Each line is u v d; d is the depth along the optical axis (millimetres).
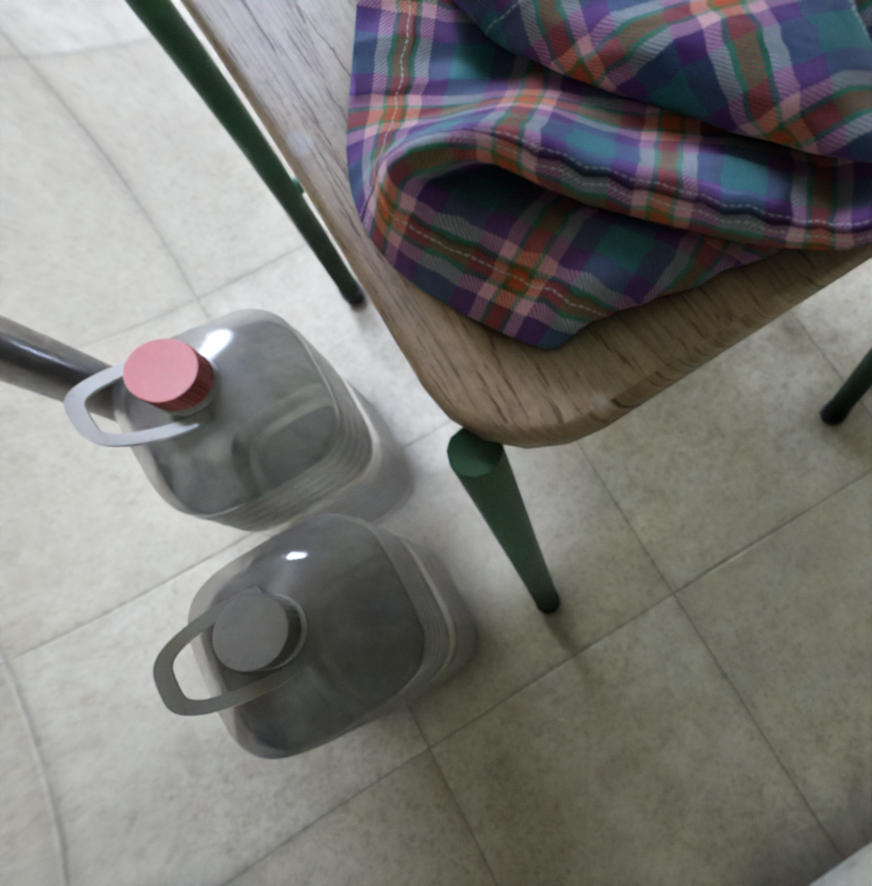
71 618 662
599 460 683
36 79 801
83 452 703
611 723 620
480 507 264
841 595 642
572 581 654
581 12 225
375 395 709
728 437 685
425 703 630
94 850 614
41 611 665
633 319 224
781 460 677
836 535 656
